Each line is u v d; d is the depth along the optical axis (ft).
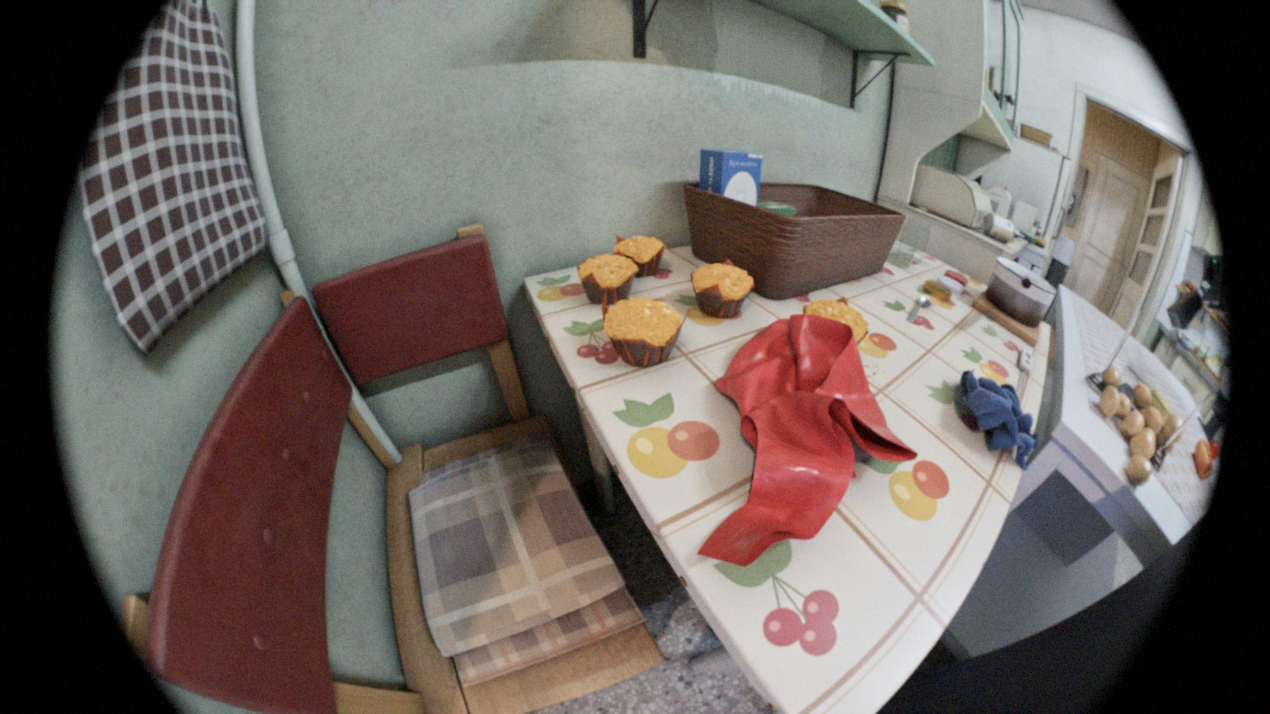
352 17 0.671
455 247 1.415
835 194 2.154
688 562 0.635
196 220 0.409
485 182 1.476
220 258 0.559
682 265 1.911
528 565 1.304
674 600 2.433
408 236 1.423
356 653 0.707
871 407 0.877
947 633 1.263
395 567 1.310
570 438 2.762
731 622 0.519
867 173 2.698
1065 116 2.233
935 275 2.028
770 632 0.491
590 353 1.240
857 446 0.857
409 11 0.800
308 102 0.799
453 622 1.039
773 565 0.612
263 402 0.685
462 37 1.003
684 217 2.120
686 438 0.920
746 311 1.484
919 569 0.528
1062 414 0.764
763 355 1.110
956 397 0.979
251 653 0.217
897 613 0.460
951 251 2.347
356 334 1.354
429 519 1.433
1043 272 4.167
